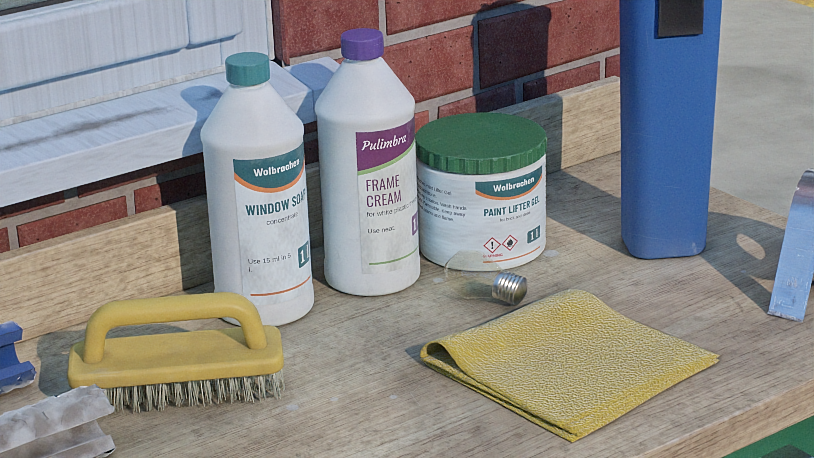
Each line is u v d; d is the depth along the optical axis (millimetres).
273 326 1455
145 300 1406
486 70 1793
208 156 1503
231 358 1406
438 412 1405
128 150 1513
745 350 1483
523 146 1615
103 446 1347
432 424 1389
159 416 1414
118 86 1568
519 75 1822
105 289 1573
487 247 1626
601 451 1343
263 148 1479
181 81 1602
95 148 1493
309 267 1561
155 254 1592
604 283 1609
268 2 1630
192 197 1631
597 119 1868
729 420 1386
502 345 1480
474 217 1615
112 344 1434
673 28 1548
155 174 1600
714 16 1555
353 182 1554
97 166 1500
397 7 1702
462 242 1628
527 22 1805
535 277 1625
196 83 1602
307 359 1494
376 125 1531
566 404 1395
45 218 1549
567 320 1519
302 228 1535
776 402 1415
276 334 1441
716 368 1456
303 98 1604
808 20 4924
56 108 1536
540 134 1642
